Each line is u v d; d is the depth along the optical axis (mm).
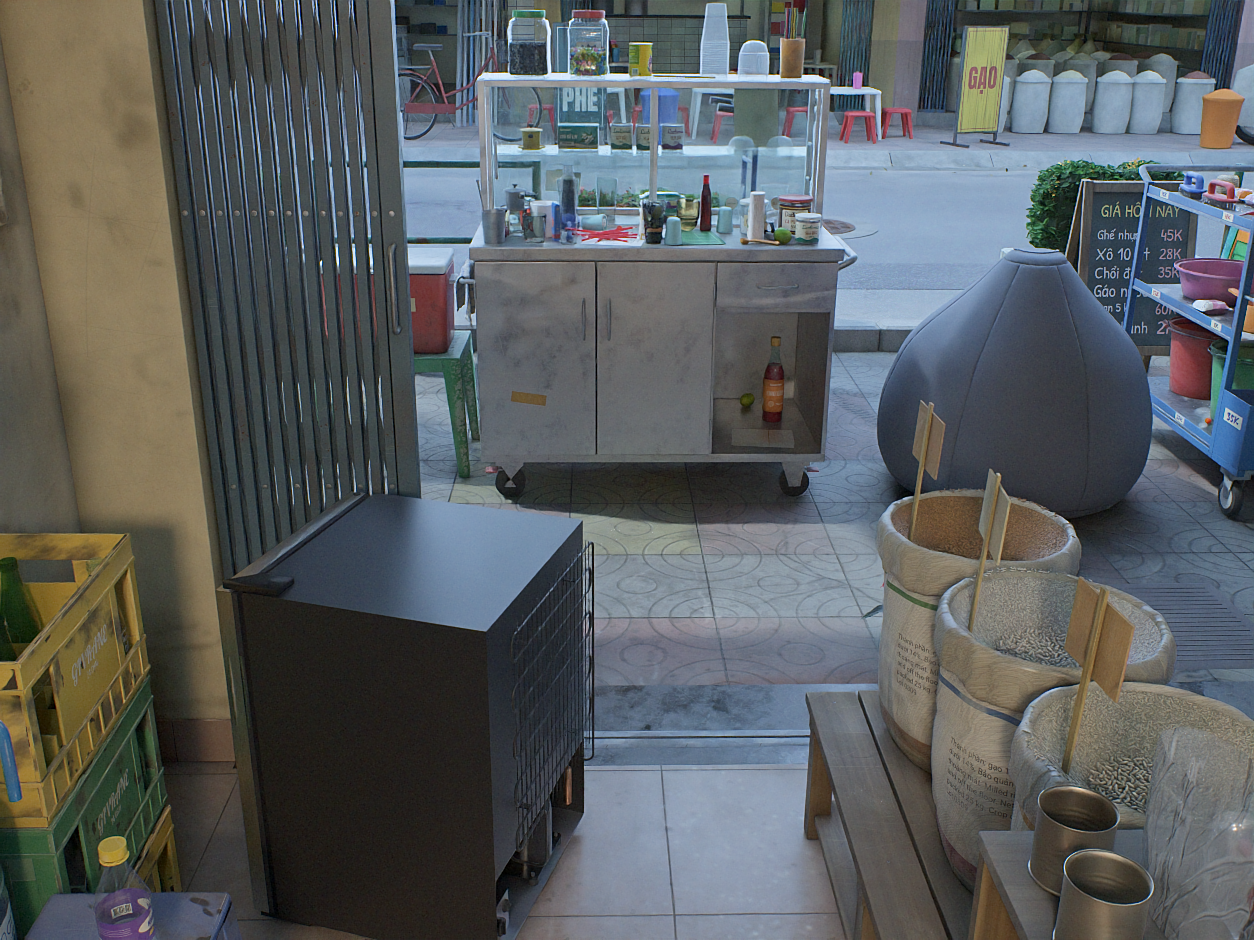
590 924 2232
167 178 2266
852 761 2192
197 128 2267
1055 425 3703
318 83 2246
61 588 1975
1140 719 1596
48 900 1638
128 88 2193
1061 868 1205
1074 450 3730
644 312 3845
